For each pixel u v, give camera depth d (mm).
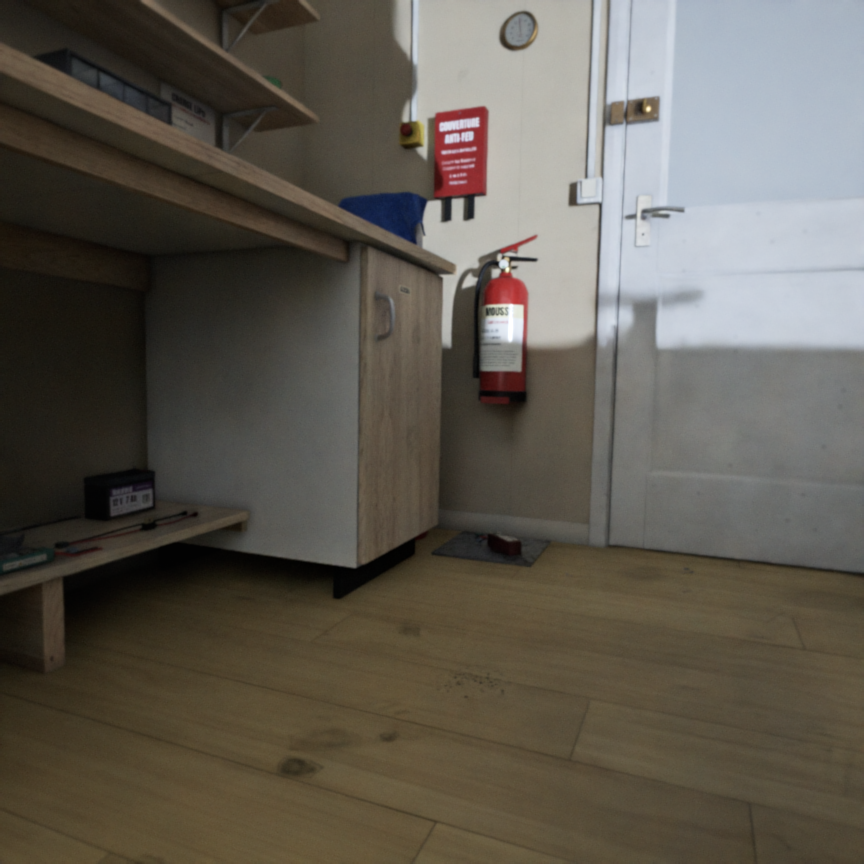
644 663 1225
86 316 1578
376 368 1506
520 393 2011
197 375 1642
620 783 859
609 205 1985
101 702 1043
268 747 926
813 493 1846
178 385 1667
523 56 2066
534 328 2113
